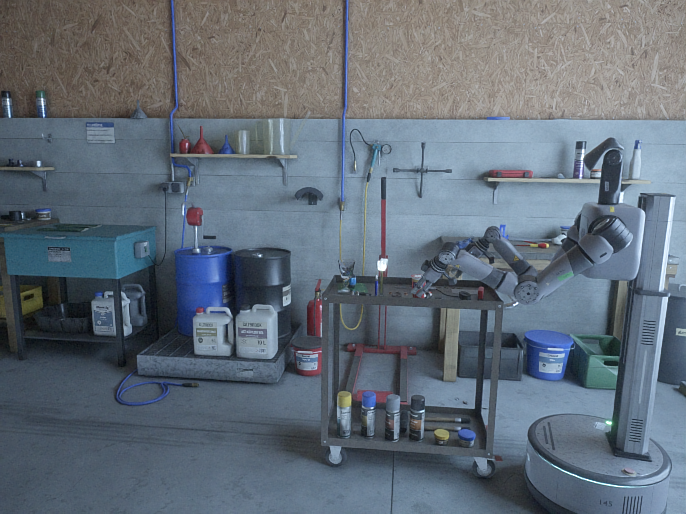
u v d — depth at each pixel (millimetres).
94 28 3809
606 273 1875
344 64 3645
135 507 2073
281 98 3739
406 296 2289
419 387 3205
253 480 2257
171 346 3426
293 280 3874
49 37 3861
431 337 3826
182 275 3554
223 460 2404
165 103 3847
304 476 2290
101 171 3899
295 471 2326
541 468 2043
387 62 3608
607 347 3550
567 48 3456
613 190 1911
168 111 3855
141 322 3741
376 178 3664
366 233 3744
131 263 3497
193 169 3811
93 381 3230
